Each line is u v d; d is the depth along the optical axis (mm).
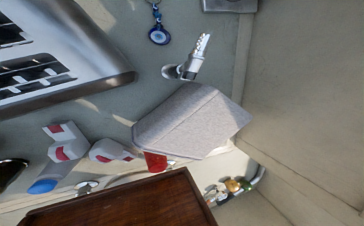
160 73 317
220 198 650
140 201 284
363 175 224
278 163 382
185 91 276
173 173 350
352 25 194
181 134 257
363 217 225
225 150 564
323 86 243
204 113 252
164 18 269
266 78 349
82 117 300
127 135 362
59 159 252
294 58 276
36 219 255
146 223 241
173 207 268
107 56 134
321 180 287
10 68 128
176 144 266
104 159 287
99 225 241
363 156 218
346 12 197
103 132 334
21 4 95
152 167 308
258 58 356
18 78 138
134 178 424
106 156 293
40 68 158
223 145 540
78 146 284
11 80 175
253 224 686
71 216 258
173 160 472
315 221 563
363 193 230
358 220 245
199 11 286
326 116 250
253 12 322
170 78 326
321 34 228
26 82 142
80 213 263
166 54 302
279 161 377
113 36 253
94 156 285
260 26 327
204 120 261
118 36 256
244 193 865
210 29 311
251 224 686
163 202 280
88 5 223
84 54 120
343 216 266
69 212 266
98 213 262
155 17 255
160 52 296
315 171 294
